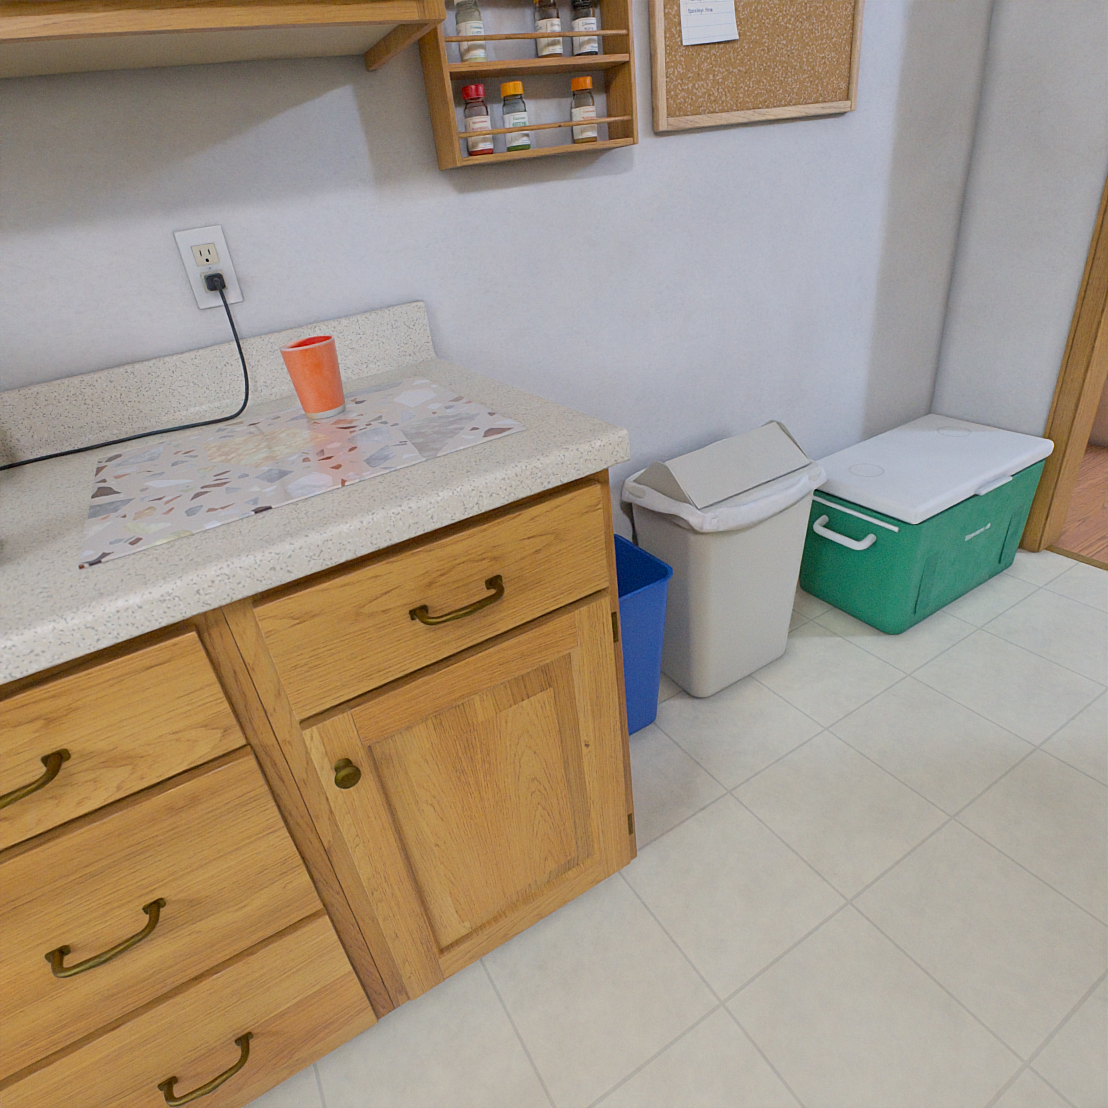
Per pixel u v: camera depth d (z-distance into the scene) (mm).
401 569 713
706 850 1294
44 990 682
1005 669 1611
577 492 794
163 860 697
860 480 1732
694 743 1539
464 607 729
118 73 898
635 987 1089
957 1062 939
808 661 1733
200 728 664
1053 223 1711
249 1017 840
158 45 815
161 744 649
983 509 1733
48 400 977
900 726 1500
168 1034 785
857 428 2015
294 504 699
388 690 769
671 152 1364
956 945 1078
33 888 637
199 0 686
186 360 1049
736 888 1217
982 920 1107
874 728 1506
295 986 860
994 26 1676
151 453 926
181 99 943
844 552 1808
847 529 1770
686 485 1408
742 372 1690
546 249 1307
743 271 1573
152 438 1010
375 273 1164
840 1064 957
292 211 1065
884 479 1719
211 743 676
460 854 926
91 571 618
